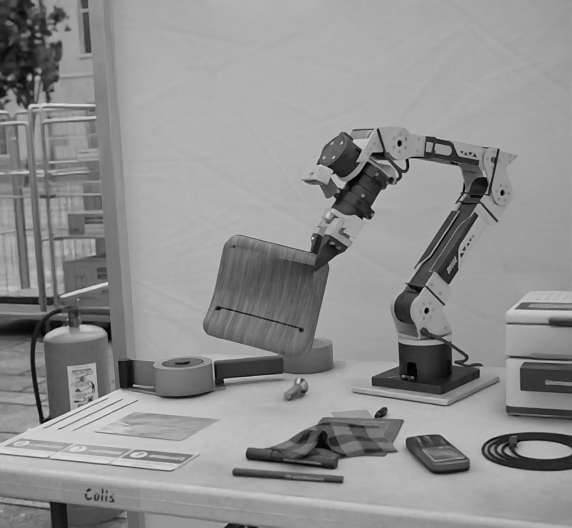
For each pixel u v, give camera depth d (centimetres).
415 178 206.0
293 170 218.7
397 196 208.4
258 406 171.3
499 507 120.8
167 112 226.0
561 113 192.8
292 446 144.2
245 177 222.6
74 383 313.4
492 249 200.5
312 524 126.0
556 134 193.7
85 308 614.4
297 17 214.5
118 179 227.8
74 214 621.2
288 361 193.8
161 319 233.2
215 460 143.6
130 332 232.7
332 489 129.6
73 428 163.3
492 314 202.2
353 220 158.9
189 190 226.5
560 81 192.1
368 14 207.5
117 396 182.6
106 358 320.4
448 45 199.4
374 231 211.8
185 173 226.4
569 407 154.4
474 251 201.9
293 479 134.0
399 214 208.6
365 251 213.3
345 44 210.5
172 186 227.7
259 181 221.7
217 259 226.4
